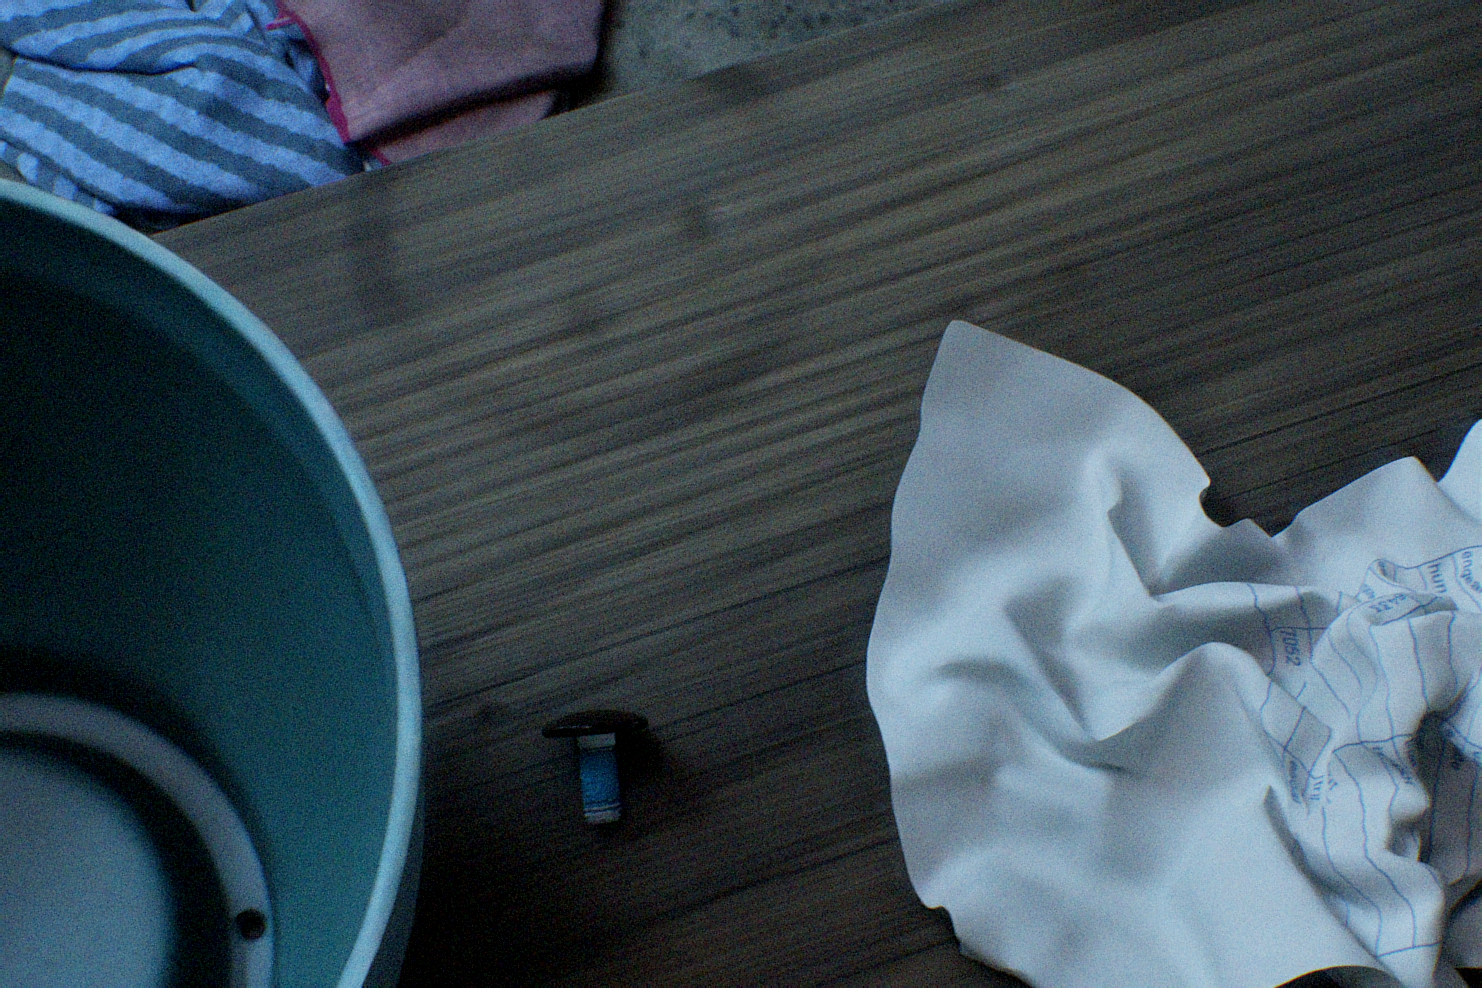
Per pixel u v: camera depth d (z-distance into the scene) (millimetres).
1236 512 421
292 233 445
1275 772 398
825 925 394
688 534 421
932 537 414
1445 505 410
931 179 448
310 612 360
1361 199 445
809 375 433
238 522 363
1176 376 432
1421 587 412
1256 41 459
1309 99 454
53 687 405
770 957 392
